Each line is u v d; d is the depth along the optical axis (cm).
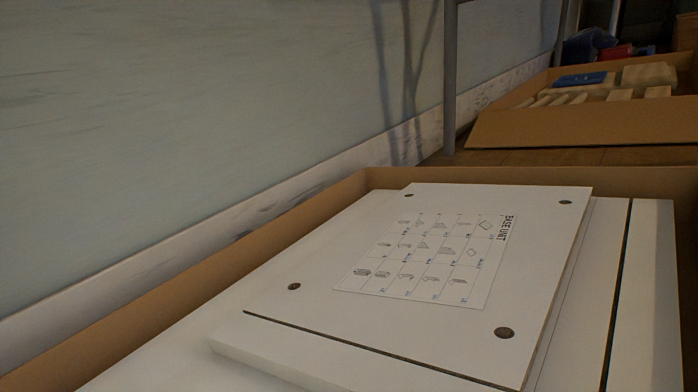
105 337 39.3
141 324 42.2
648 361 27.7
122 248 42.4
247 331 35.4
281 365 30.8
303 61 59.9
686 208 50.1
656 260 38.1
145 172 43.0
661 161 71.6
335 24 64.4
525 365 26.5
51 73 34.7
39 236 36.1
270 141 57.2
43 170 35.5
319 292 39.2
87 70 36.9
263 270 50.5
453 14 77.9
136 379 35.4
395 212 54.6
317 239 56.3
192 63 45.3
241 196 54.5
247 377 32.7
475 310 32.5
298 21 57.6
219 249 51.9
